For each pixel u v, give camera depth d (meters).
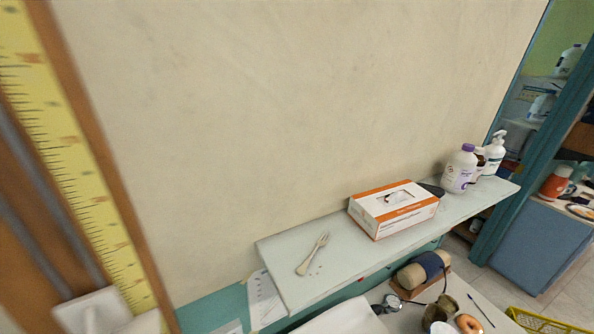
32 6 0.263
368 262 0.580
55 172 0.337
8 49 0.268
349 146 0.641
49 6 0.277
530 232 1.950
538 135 1.700
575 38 2.243
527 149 1.833
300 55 0.460
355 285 1.054
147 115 0.379
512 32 0.780
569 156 1.670
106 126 0.360
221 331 0.699
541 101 1.798
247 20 0.389
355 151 0.661
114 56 0.330
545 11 0.814
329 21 0.459
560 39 2.324
